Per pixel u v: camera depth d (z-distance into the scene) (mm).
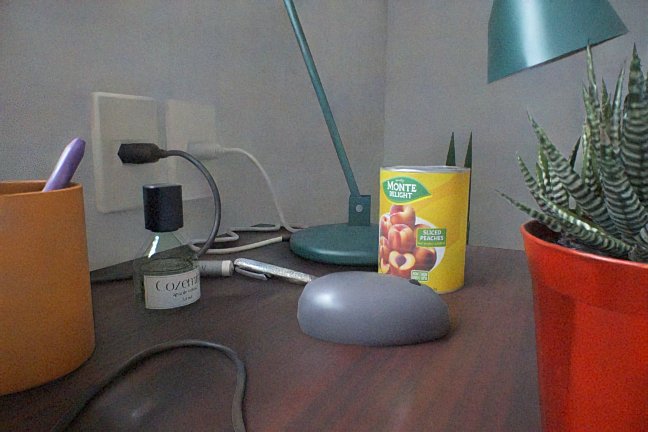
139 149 478
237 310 347
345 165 519
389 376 252
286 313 342
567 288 165
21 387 232
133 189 506
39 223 229
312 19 839
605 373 160
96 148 465
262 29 707
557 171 169
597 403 165
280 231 638
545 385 191
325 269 456
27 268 227
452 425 209
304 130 845
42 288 234
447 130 1145
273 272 415
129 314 339
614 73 972
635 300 146
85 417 215
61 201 239
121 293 384
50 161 431
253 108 703
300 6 799
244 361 269
